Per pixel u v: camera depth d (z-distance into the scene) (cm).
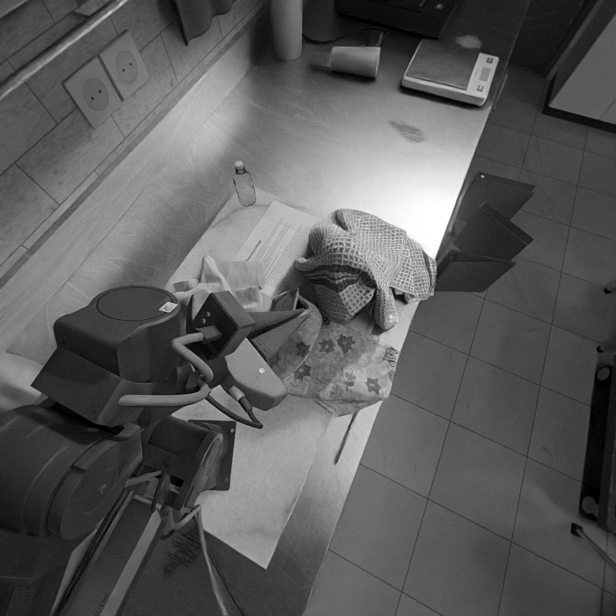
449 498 125.8
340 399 50.6
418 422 137.2
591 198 184.1
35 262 57.4
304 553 46.2
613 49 170.0
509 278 164.2
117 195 67.6
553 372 144.8
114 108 60.9
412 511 124.3
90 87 55.5
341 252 41.5
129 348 19.5
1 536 16.5
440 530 121.7
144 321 20.7
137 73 62.4
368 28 98.4
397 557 118.5
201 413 51.8
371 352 54.9
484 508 124.3
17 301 57.2
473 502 125.2
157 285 64.0
